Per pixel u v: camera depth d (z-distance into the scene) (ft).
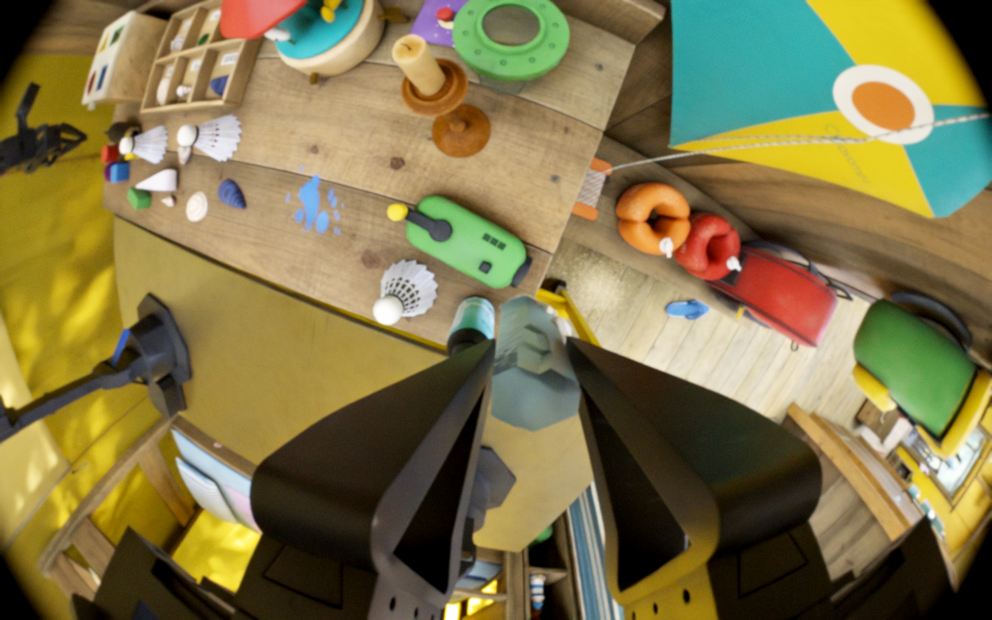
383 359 1.274
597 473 0.219
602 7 0.578
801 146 0.572
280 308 1.202
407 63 0.331
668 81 0.927
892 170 0.272
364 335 1.233
